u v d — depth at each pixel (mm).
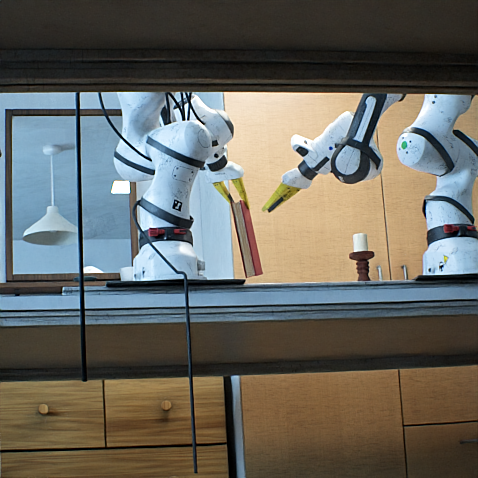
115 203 4109
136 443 3459
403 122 3753
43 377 3195
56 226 4049
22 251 4005
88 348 2882
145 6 1092
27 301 2348
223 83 1217
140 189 4151
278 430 3419
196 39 1176
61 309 2358
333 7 1118
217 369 3296
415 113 3770
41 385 3454
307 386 3469
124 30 1143
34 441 3407
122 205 4112
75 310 2372
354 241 3175
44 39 1151
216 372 3286
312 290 2464
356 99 3745
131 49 1188
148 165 2593
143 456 3453
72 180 4103
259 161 3629
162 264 2427
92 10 1093
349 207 3643
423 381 3537
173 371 3272
